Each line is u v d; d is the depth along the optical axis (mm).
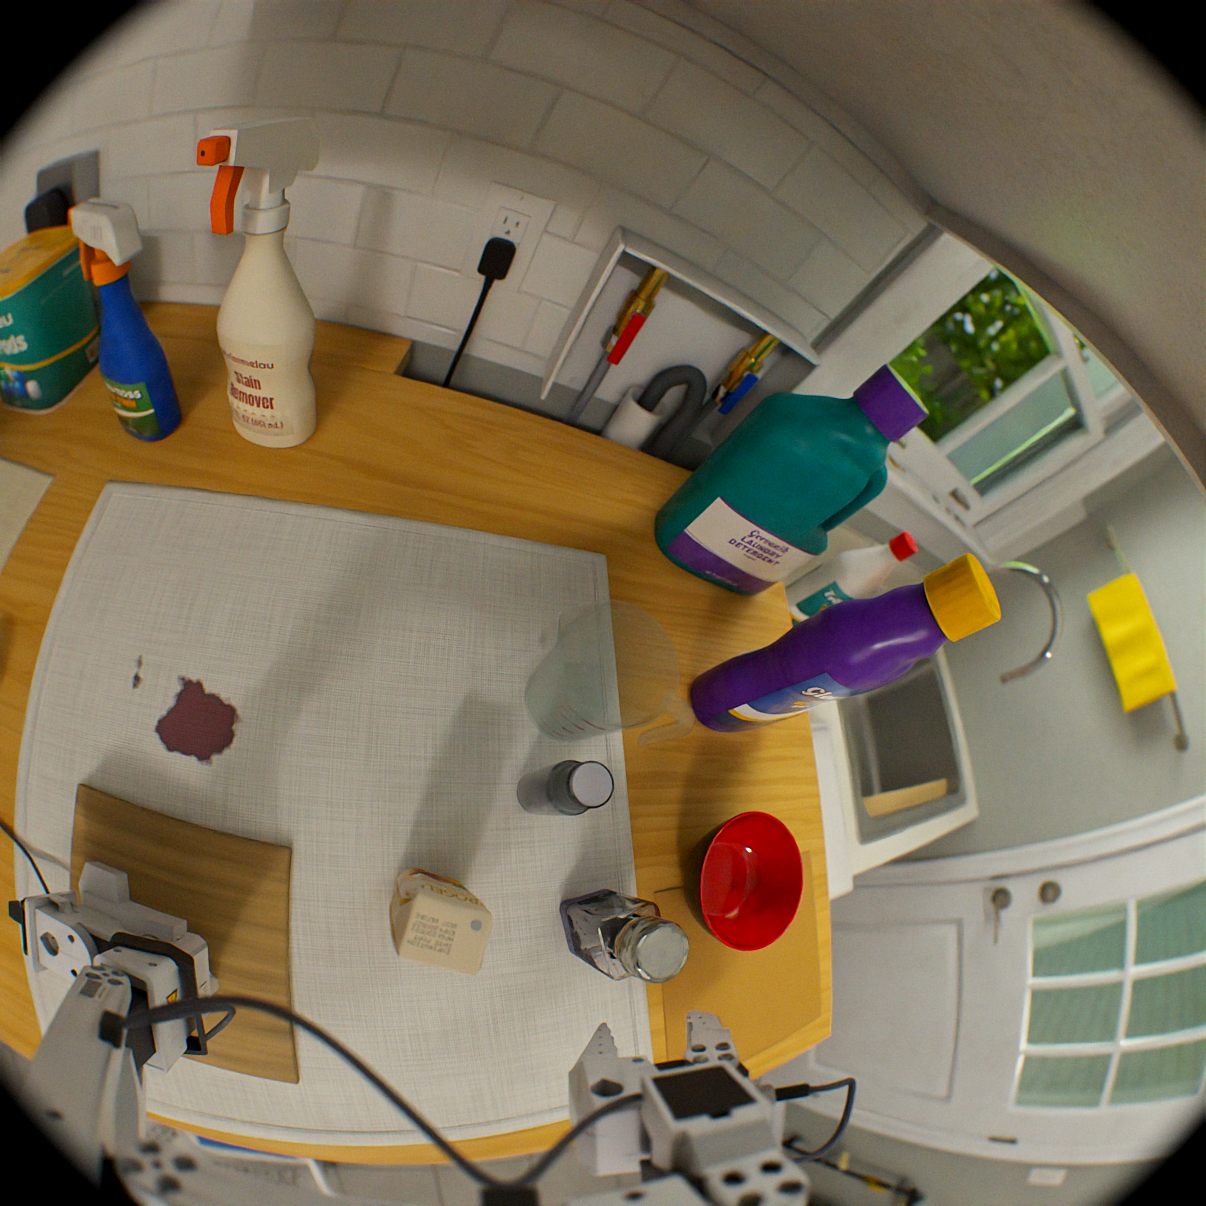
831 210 297
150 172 125
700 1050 118
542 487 430
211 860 170
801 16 80
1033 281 180
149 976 69
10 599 125
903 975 858
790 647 302
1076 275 127
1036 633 815
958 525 739
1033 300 347
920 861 959
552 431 473
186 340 282
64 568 166
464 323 427
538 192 297
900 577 953
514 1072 196
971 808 840
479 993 218
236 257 273
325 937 192
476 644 330
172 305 280
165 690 197
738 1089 78
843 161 245
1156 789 433
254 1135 81
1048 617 788
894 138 179
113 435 215
